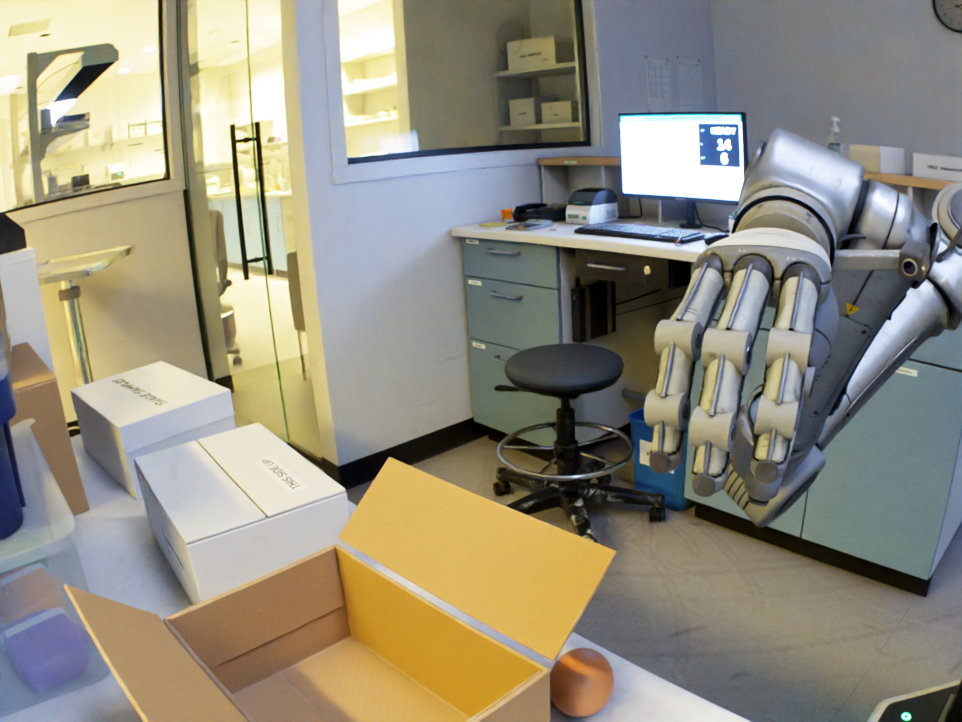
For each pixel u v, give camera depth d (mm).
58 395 688
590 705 411
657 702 438
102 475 824
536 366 2161
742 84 3736
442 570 438
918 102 2968
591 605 1959
